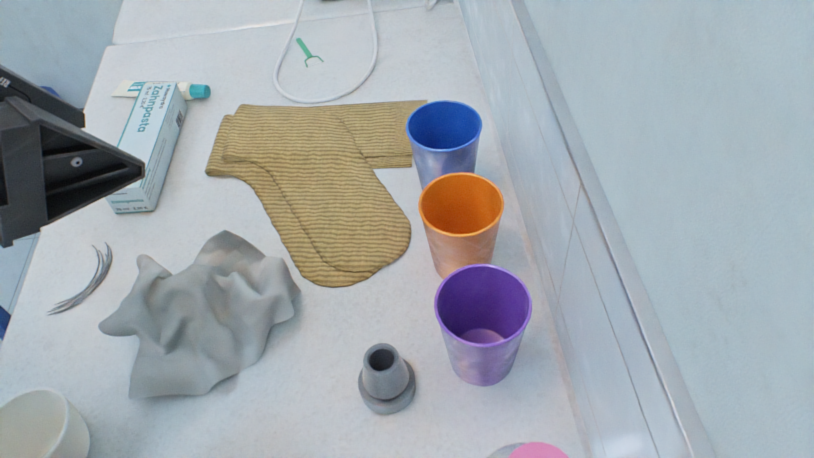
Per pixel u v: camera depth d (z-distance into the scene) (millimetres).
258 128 706
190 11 904
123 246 627
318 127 700
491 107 705
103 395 524
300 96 761
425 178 609
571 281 455
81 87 1996
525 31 496
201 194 666
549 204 491
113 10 1813
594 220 381
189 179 682
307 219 624
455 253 523
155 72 814
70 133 326
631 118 325
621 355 364
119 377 534
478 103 731
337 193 643
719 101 237
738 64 221
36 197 325
